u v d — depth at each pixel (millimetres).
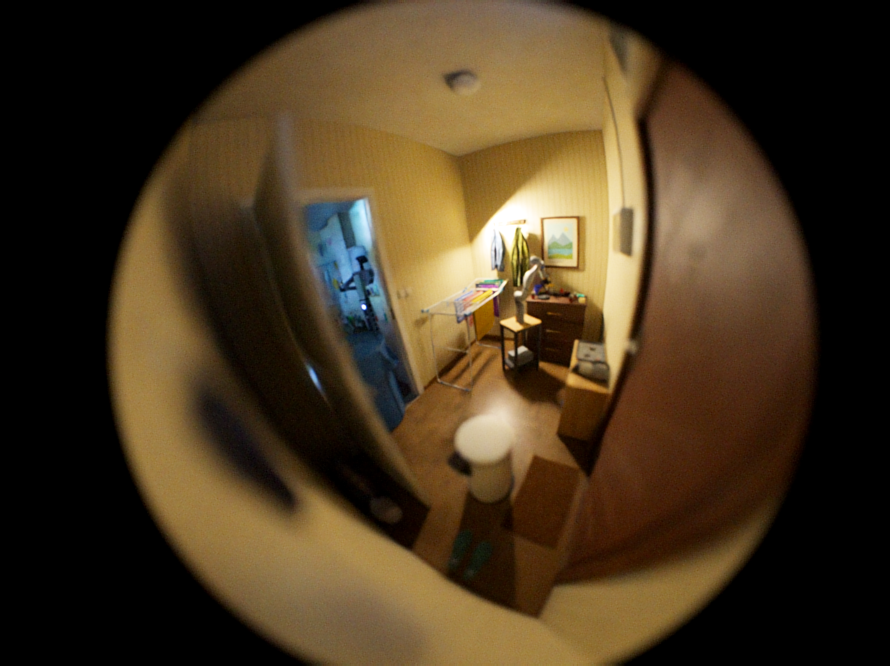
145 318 65
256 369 908
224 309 708
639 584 157
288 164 324
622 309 1132
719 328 231
